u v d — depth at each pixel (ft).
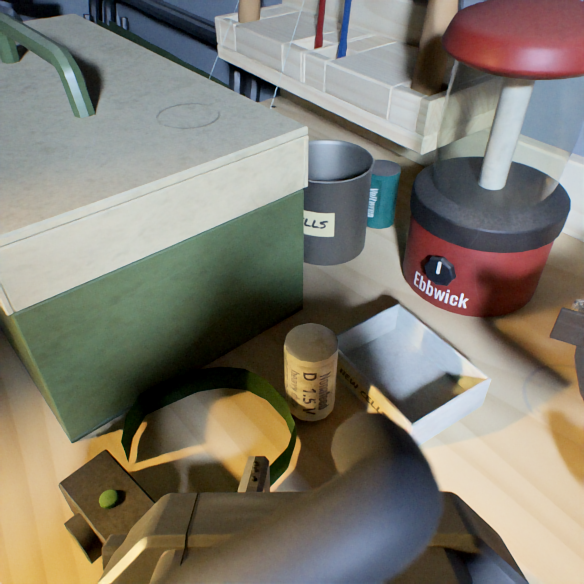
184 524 0.502
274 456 1.125
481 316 1.421
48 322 0.966
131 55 1.503
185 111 1.202
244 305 1.299
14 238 0.844
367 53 1.876
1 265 0.852
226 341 1.323
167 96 1.271
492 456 1.122
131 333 1.106
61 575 0.956
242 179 1.087
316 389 1.105
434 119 1.579
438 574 0.440
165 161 1.018
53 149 1.058
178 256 1.086
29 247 0.867
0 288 0.870
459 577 0.437
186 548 0.481
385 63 1.793
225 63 3.129
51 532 1.014
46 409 1.228
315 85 1.909
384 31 2.017
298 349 1.076
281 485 1.076
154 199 0.974
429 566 0.450
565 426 1.178
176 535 0.486
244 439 1.158
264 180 1.128
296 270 1.366
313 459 1.119
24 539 1.005
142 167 1.000
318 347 1.080
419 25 1.884
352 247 1.604
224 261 1.179
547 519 1.022
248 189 1.111
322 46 2.000
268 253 1.262
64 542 0.999
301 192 1.232
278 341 1.382
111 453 1.138
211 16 3.053
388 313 1.338
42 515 1.039
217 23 2.268
